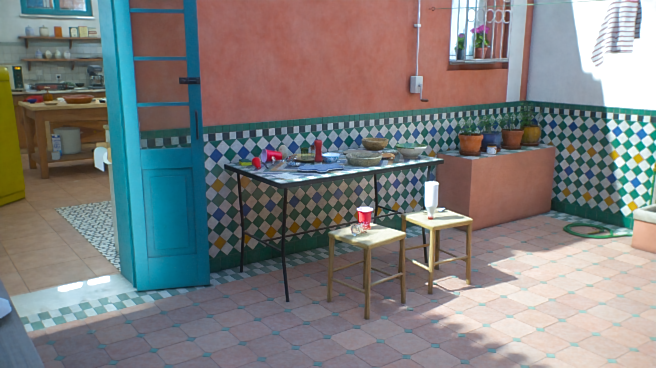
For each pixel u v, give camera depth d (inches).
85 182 267.28
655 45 184.48
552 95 214.88
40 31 348.04
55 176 279.77
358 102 178.00
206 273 149.58
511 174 201.74
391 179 191.24
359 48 174.54
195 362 114.09
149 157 140.20
